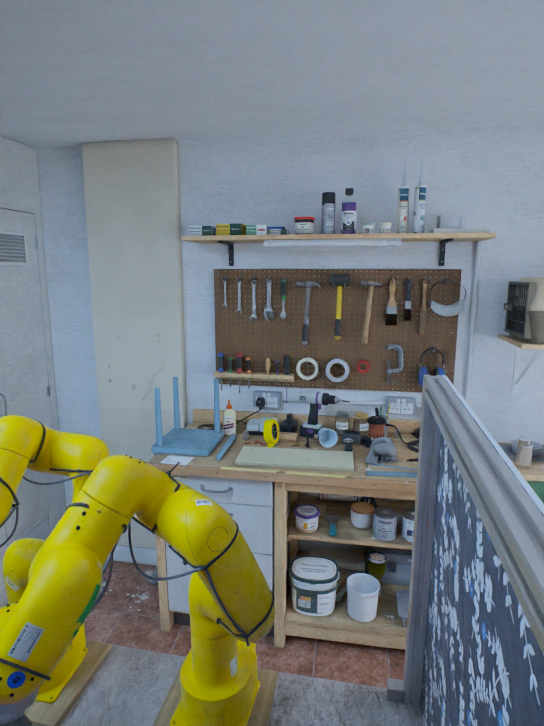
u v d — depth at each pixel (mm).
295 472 1948
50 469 844
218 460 2074
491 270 2239
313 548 2577
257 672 914
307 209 2334
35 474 2593
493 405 2348
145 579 2637
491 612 436
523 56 1432
